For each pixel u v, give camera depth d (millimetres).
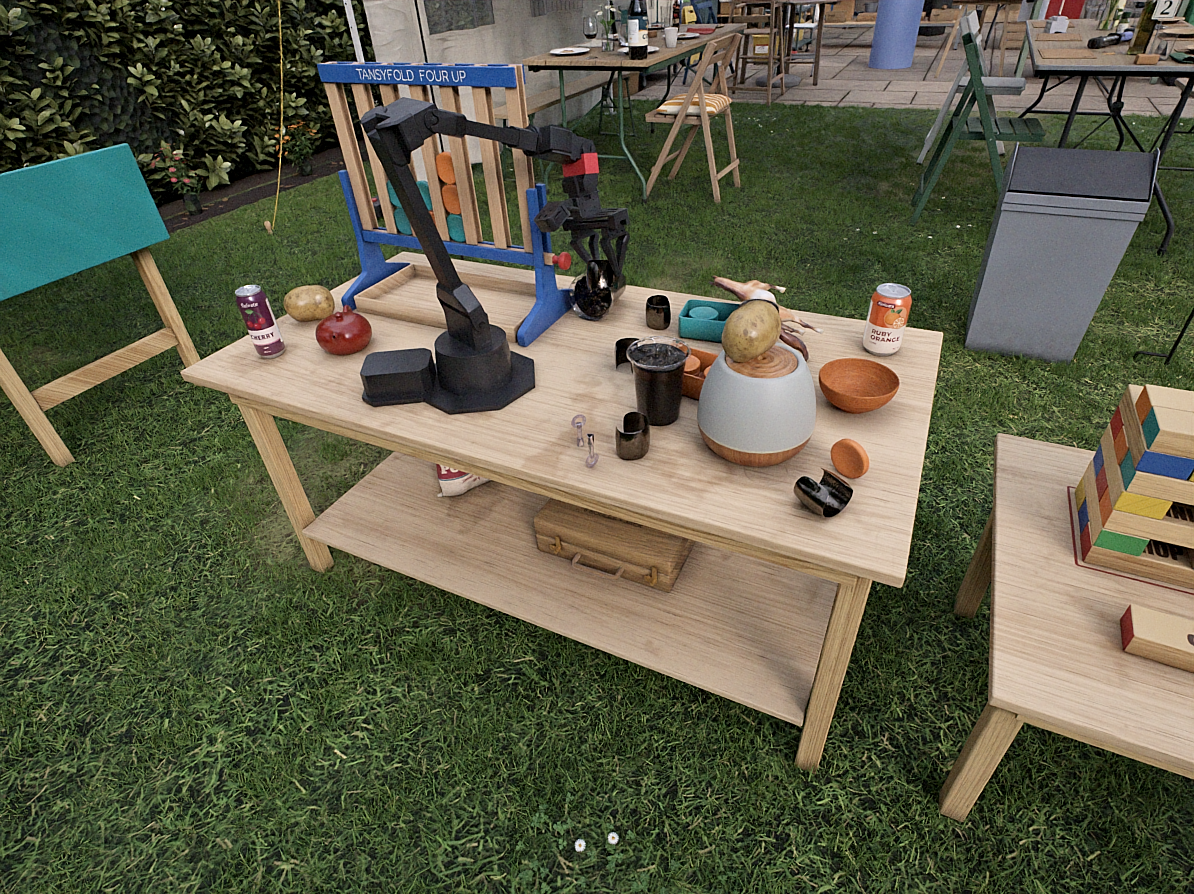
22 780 1246
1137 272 2803
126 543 1755
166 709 1353
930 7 9214
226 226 3914
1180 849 1061
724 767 1193
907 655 1372
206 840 1144
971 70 2904
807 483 843
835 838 1099
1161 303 2567
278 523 1792
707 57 3383
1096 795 1124
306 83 5083
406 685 1371
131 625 1533
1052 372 2211
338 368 1238
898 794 1151
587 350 1248
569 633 1264
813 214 3590
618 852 1098
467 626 1485
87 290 3207
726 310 1289
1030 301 2174
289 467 1461
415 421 1083
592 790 1181
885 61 7282
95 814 1188
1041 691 842
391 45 3517
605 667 1383
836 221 3484
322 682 1387
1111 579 979
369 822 1155
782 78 6263
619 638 1249
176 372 2502
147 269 2136
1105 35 3307
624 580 1363
